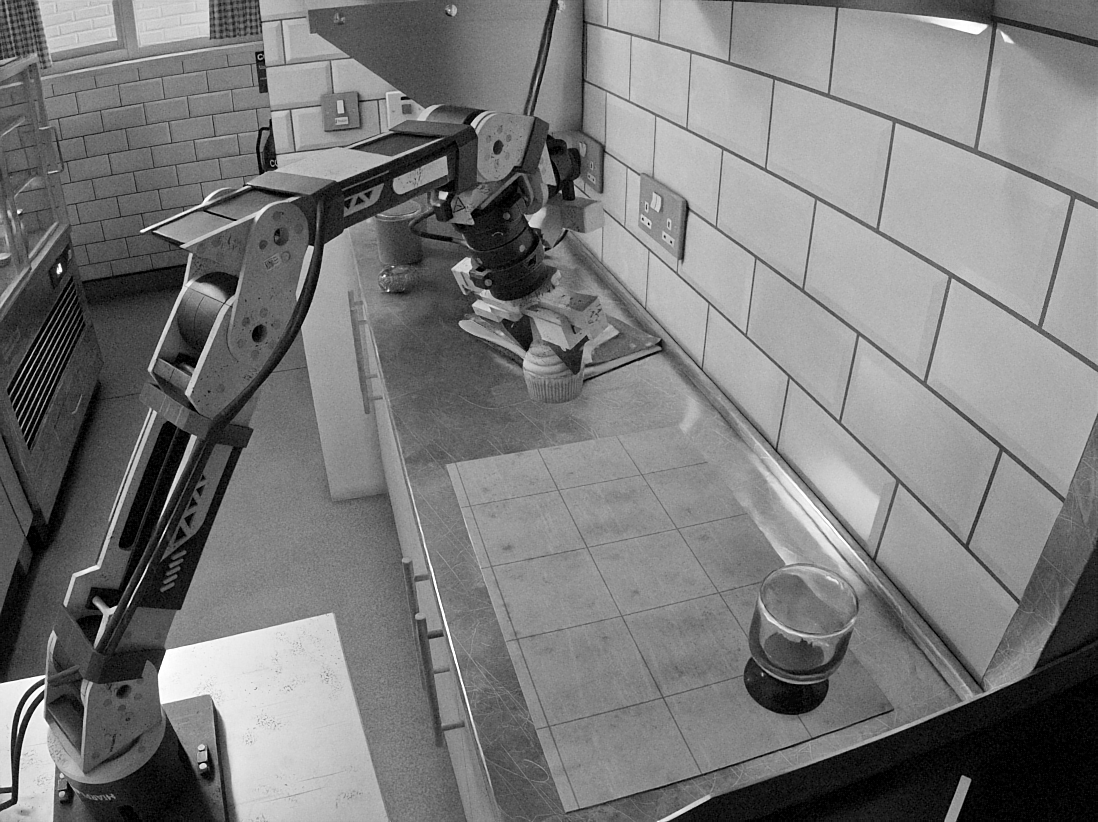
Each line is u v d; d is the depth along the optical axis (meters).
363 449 2.260
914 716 0.622
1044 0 0.447
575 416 1.025
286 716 0.643
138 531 0.543
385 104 1.793
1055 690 0.583
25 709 0.627
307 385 2.895
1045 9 0.449
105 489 2.361
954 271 0.602
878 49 0.629
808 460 0.865
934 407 0.651
